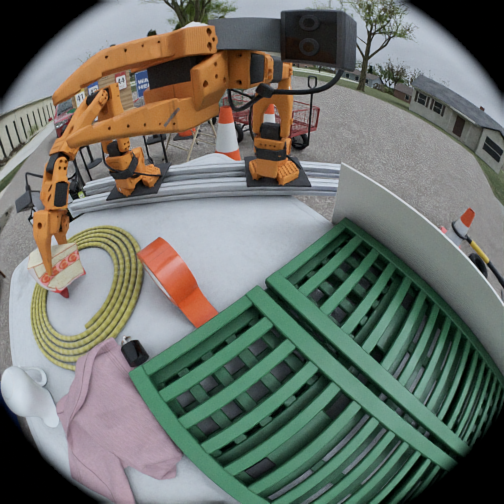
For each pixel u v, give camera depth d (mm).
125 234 365
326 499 87
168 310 284
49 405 132
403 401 158
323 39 65
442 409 133
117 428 145
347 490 106
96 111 204
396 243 291
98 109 206
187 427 153
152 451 131
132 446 131
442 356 214
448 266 212
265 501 93
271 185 422
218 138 943
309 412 168
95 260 333
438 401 165
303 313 240
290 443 156
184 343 214
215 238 373
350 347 211
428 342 235
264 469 133
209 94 92
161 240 248
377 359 238
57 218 202
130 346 215
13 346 177
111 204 422
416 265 275
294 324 231
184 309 260
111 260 335
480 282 161
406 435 125
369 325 246
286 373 235
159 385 195
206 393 196
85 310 268
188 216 408
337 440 153
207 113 108
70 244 256
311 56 78
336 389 182
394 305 245
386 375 184
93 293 289
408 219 241
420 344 204
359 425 180
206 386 221
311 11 52
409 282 268
